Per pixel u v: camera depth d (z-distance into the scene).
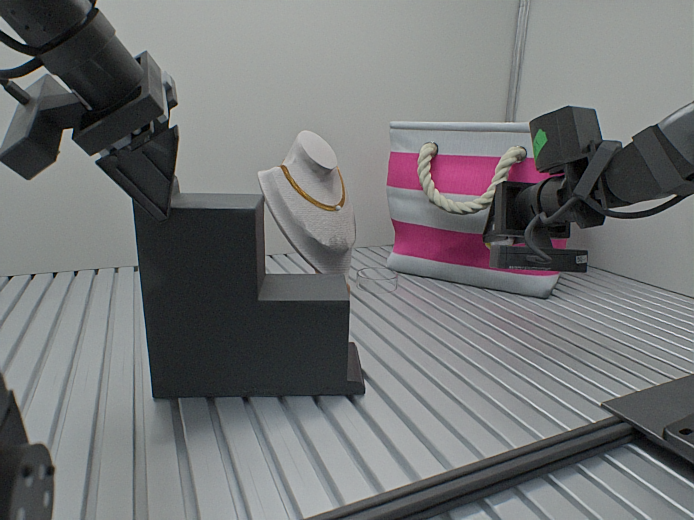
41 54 0.330
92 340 0.618
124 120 0.355
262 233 0.510
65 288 0.808
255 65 0.946
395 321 0.715
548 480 0.401
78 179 0.867
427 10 1.072
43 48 0.333
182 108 0.910
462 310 0.779
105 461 0.398
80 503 0.353
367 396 0.510
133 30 0.842
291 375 0.496
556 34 1.100
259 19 0.926
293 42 0.965
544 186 0.547
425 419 0.472
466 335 0.674
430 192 0.833
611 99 0.987
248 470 0.393
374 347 0.626
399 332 0.694
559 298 0.855
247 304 0.468
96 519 0.339
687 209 0.868
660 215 0.914
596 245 1.049
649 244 0.939
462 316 0.744
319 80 1.009
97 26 0.336
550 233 0.608
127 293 0.794
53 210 0.864
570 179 0.503
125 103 0.366
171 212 0.435
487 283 0.875
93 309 0.721
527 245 0.550
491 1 1.136
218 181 0.975
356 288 0.860
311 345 0.488
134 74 0.368
